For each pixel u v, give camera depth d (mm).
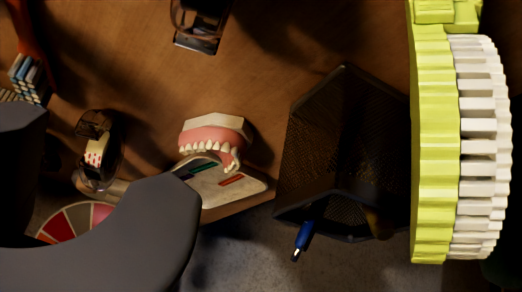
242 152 361
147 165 505
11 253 71
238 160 360
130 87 343
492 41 212
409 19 127
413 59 114
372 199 226
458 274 1209
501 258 558
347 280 952
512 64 224
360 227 297
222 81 311
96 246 85
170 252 97
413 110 129
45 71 323
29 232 624
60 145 507
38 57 304
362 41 242
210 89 324
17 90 318
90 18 267
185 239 106
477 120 83
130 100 364
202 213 650
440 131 86
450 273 1186
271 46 264
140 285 82
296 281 875
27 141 121
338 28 236
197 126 360
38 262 73
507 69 229
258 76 297
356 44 245
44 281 70
